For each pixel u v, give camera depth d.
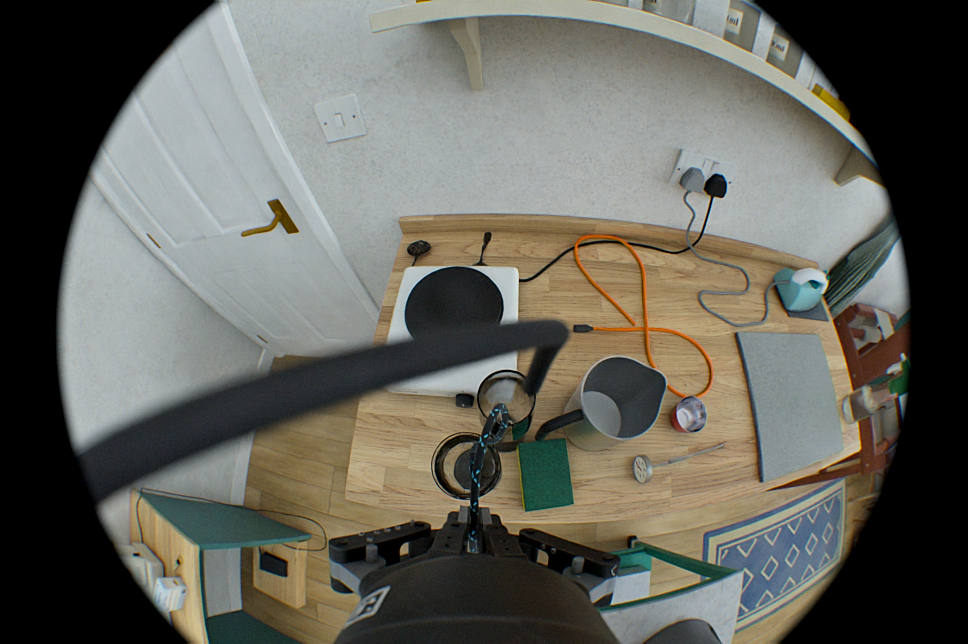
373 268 0.825
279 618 0.857
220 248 0.729
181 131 0.345
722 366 0.474
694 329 0.515
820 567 0.623
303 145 0.462
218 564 0.843
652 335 0.516
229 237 0.688
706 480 0.386
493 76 0.362
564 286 0.576
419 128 0.453
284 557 0.977
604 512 0.388
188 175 0.461
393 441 0.461
